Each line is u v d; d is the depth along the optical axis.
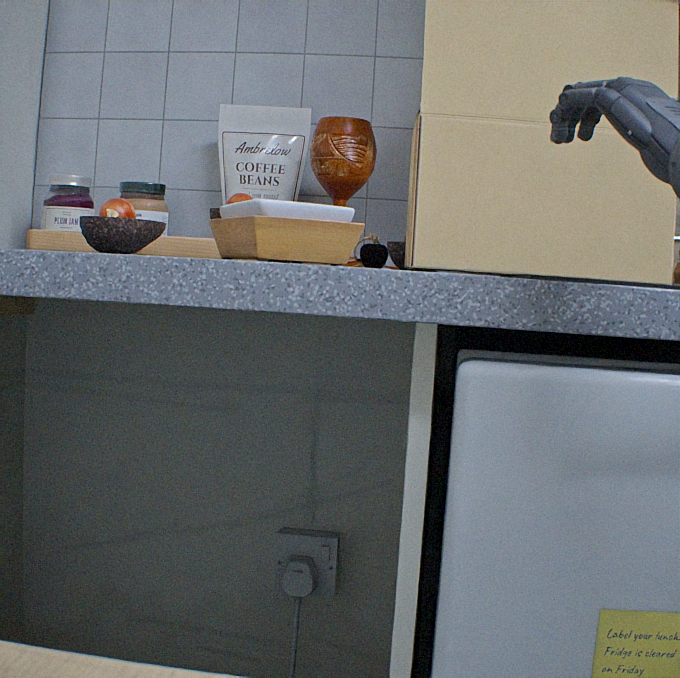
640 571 0.723
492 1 0.802
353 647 1.382
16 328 1.373
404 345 1.349
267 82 1.341
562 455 0.725
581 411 0.721
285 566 1.328
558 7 0.800
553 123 0.667
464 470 0.734
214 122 1.352
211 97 1.351
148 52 1.358
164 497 1.400
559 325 0.712
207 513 1.394
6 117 1.280
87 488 1.413
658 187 0.798
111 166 1.373
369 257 1.122
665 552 0.720
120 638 1.422
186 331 1.383
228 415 1.383
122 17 1.359
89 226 0.846
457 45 0.803
